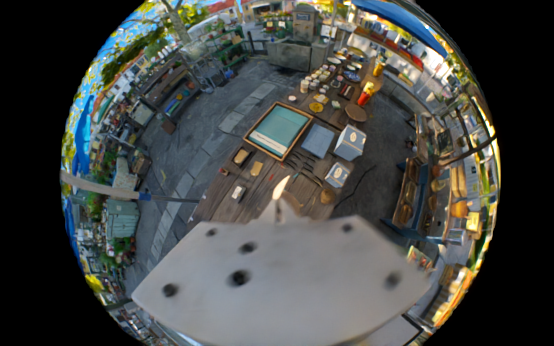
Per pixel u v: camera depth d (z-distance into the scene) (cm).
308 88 86.3
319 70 91.4
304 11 86.7
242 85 204.3
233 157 67.3
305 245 5.3
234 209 61.0
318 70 91.1
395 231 111.7
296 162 65.1
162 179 162.9
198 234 5.7
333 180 54.5
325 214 56.7
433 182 69.5
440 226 69.7
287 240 5.8
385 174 134.4
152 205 151.4
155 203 151.8
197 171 158.9
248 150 67.4
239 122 174.4
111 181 96.8
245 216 59.7
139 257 121.4
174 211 145.2
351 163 62.4
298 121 70.1
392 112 162.8
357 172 139.3
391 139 147.5
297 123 69.7
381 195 127.9
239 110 182.4
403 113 161.6
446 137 61.3
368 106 78.0
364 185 134.0
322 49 134.7
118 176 102.0
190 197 148.7
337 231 6.1
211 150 165.7
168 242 131.6
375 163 140.0
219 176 66.7
